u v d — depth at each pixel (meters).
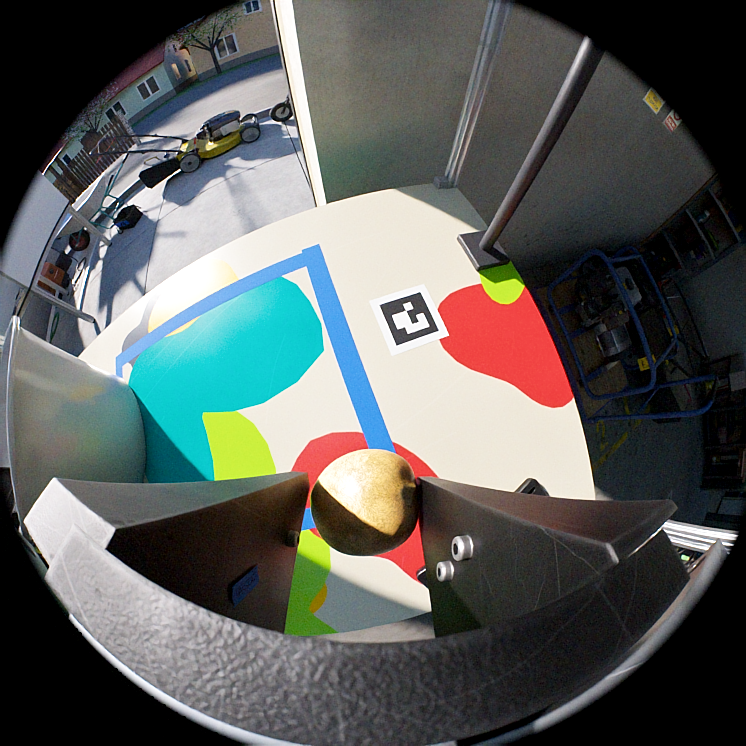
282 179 1.354
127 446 0.212
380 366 0.285
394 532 0.076
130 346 0.285
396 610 0.225
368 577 0.236
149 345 0.285
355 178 0.419
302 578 0.233
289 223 0.324
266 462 0.262
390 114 0.279
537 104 0.235
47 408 0.083
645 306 0.933
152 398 0.271
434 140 0.356
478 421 0.275
